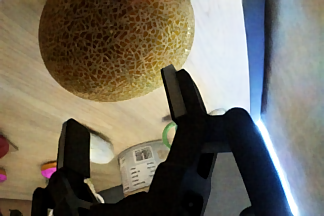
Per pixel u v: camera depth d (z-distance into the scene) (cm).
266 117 76.6
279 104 52.9
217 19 31.7
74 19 13.5
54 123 44.6
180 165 8.4
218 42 36.9
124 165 70.2
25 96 33.8
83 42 13.9
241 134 8.0
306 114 36.4
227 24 33.2
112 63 14.8
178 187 7.6
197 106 10.3
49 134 48.1
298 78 34.0
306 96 33.4
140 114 52.7
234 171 105.3
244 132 8.0
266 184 6.7
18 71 28.4
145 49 14.8
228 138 8.2
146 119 56.1
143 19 13.8
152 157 68.3
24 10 20.6
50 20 14.4
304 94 34.0
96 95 17.6
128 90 17.3
